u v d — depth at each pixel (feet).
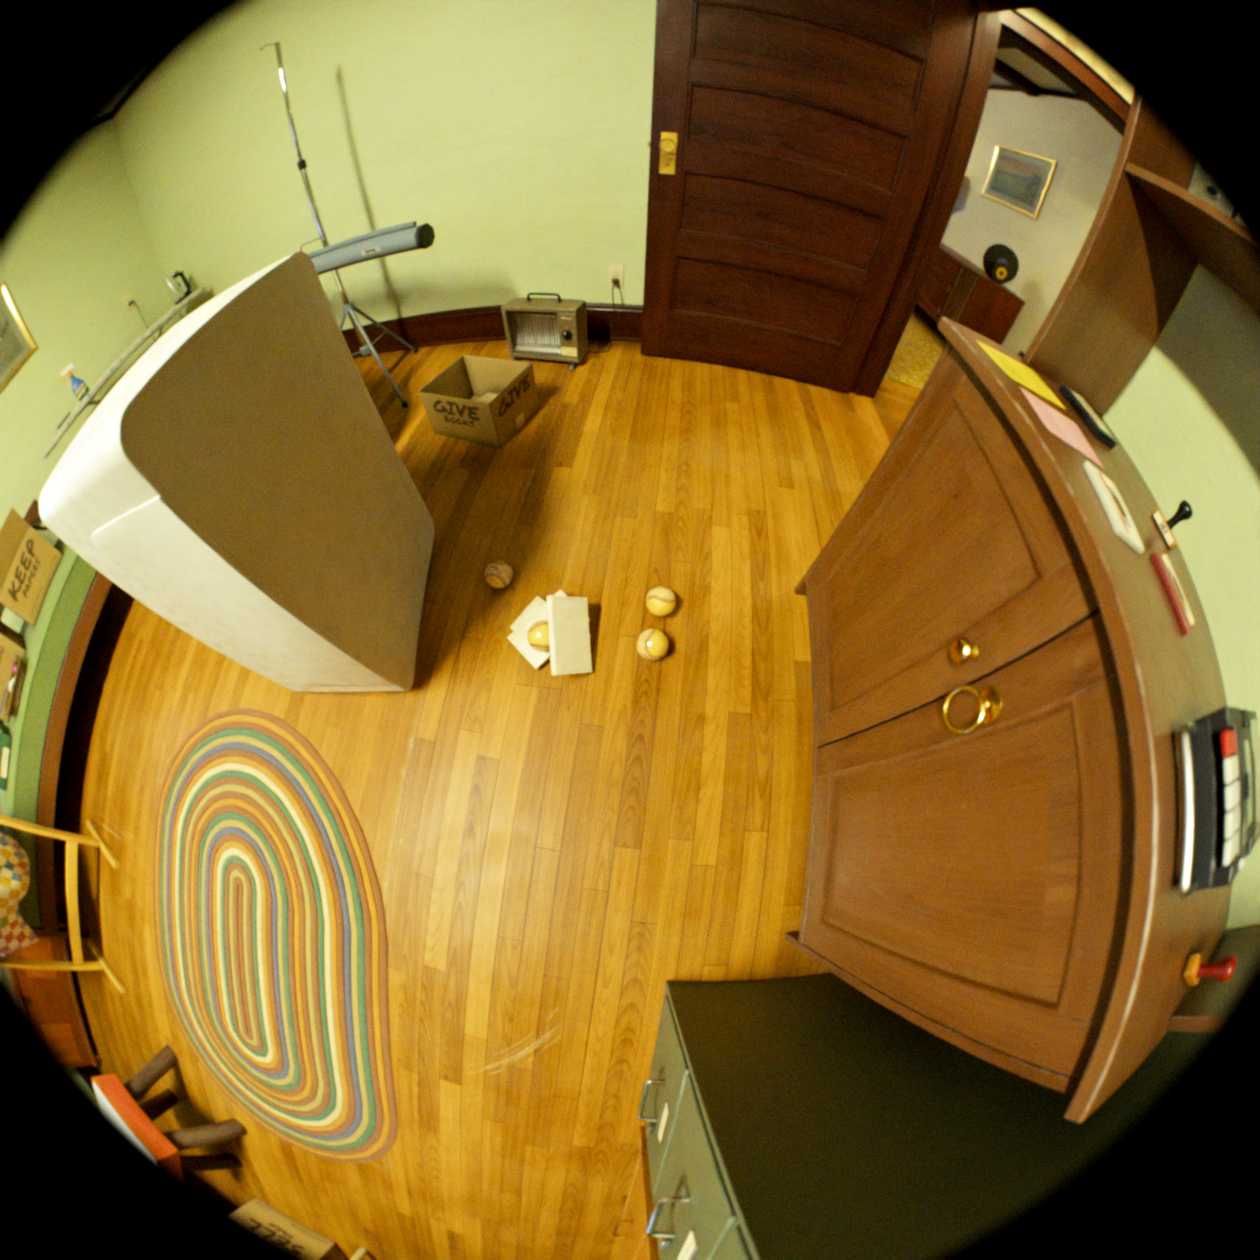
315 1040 1.508
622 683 3.173
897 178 2.144
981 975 0.691
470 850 2.562
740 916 2.379
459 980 2.073
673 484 4.100
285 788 2.600
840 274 3.528
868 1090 0.682
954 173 1.780
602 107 2.308
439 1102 1.434
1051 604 0.881
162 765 2.462
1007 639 1.087
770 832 2.662
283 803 2.546
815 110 1.744
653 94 1.924
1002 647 1.110
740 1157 0.460
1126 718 0.496
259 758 2.683
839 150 2.112
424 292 4.744
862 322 4.018
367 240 2.725
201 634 1.749
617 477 4.129
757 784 2.829
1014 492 1.057
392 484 2.832
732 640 3.348
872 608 2.172
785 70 1.365
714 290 4.203
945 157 1.645
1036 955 0.516
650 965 2.214
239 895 2.051
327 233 3.429
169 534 0.962
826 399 5.008
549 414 4.611
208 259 2.911
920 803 1.419
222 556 1.180
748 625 3.411
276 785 2.607
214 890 1.998
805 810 2.728
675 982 2.112
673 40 1.240
